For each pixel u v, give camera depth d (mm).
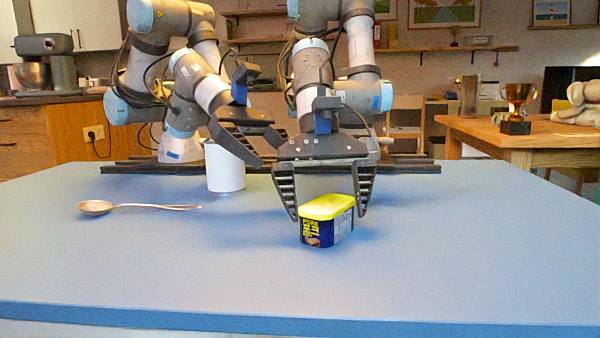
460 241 491
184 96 646
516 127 1258
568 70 3944
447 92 4015
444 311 341
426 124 4476
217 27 4487
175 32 737
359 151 528
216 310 353
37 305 371
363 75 652
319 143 526
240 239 517
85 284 405
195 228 561
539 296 359
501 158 1375
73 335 388
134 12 683
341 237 506
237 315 348
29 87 1992
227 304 362
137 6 672
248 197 712
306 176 863
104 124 2195
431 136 4314
